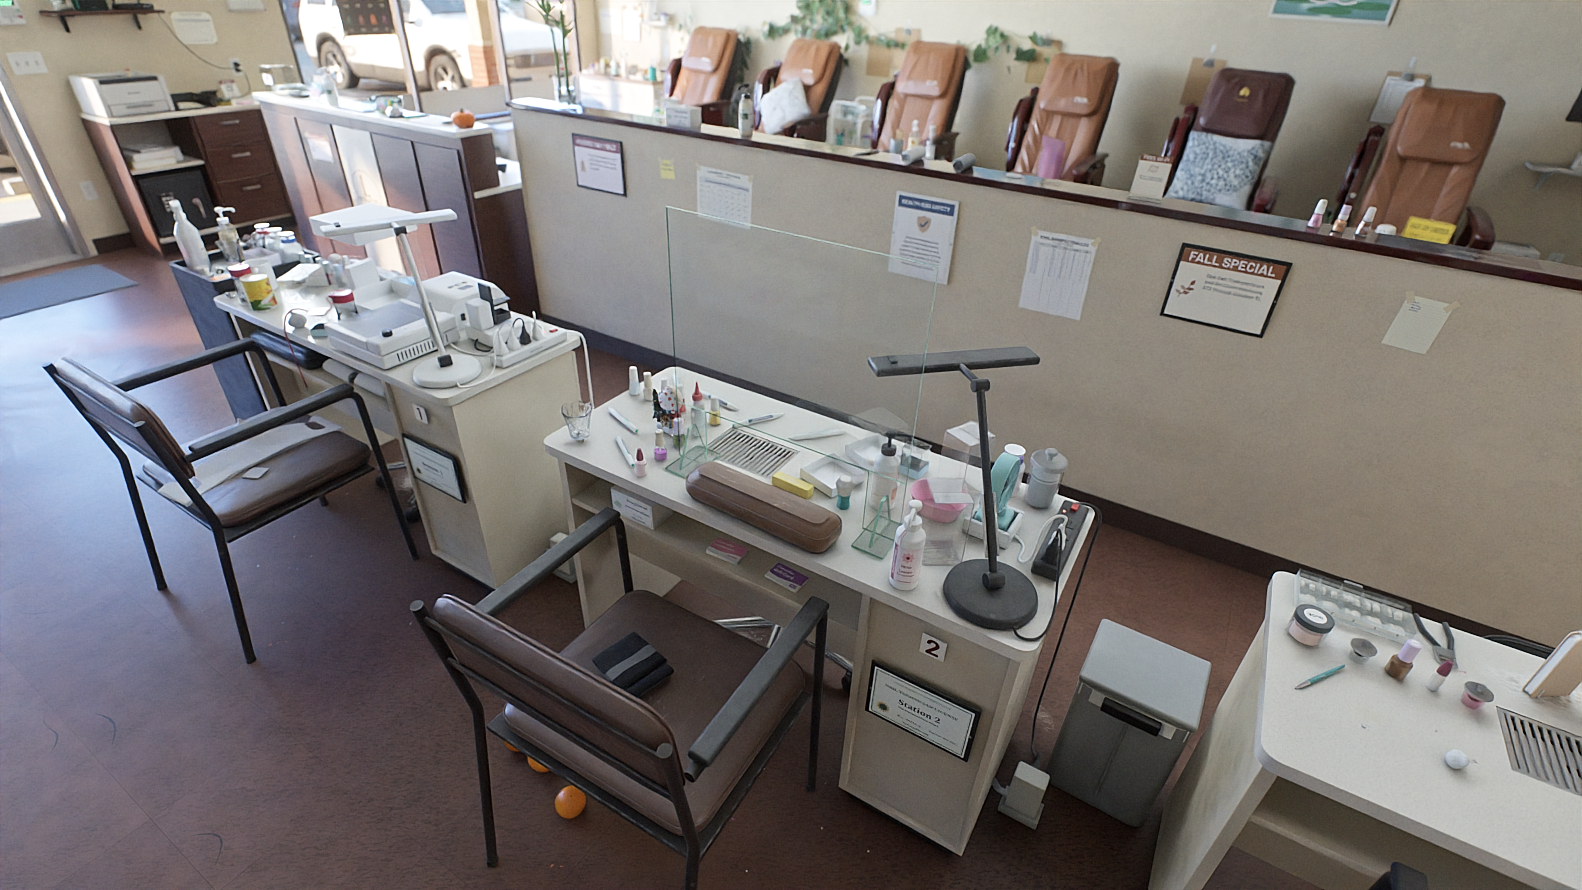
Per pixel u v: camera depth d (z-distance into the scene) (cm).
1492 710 118.9
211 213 501.7
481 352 214.0
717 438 179.8
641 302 359.9
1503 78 444.7
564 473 181.2
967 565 140.7
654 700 150.2
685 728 145.0
